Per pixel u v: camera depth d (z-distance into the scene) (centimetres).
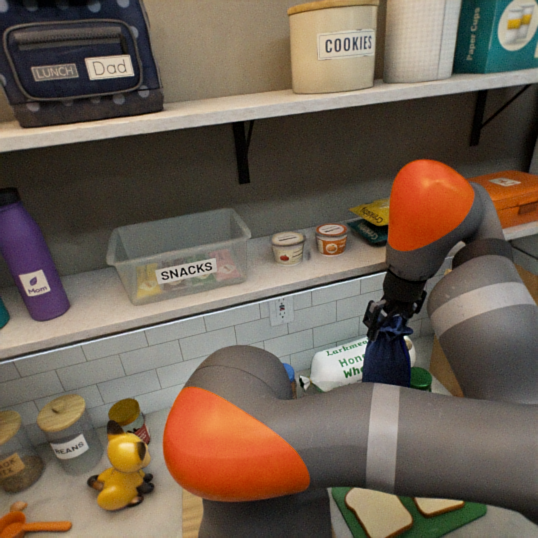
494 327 49.3
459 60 79.9
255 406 50.7
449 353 54.8
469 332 51.0
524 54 74.1
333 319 113.4
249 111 58.8
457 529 76.8
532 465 38.5
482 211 63.2
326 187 94.9
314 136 88.4
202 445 48.5
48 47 51.8
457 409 45.4
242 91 79.8
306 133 87.5
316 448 47.7
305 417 49.2
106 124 54.2
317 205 96.4
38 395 96.5
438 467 43.6
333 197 96.7
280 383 57.3
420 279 69.6
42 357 92.2
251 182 88.9
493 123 100.6
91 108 57.4
